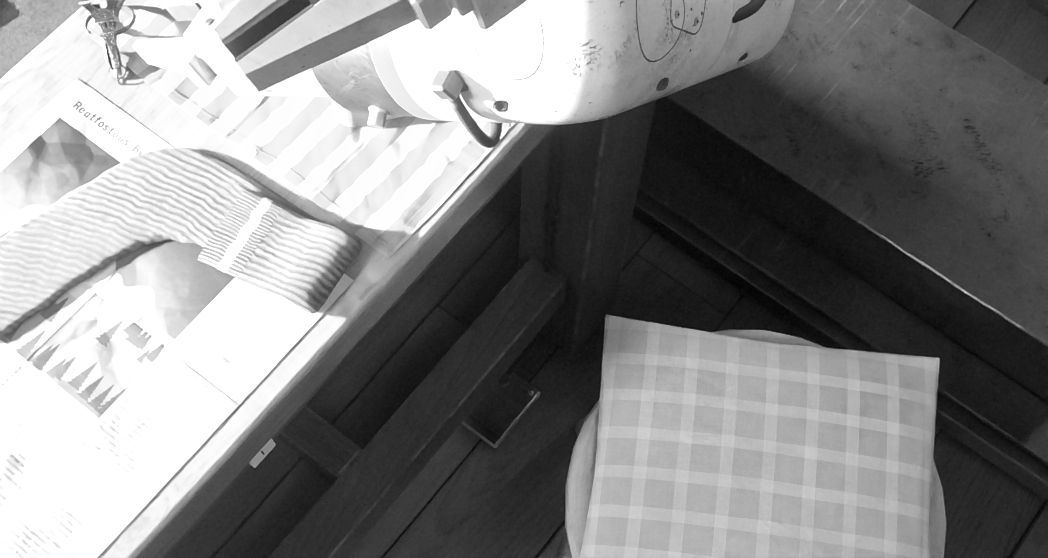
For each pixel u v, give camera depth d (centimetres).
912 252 141.4
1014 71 150.5
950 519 155.8
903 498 106.4
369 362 162.4
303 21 43.4
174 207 83.9
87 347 80.7
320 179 85.5
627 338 112.4
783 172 145.0
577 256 138.7
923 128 147.4
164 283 82.4
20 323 80.9
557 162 123.2
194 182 84.7
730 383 109.5
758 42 71.7
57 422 78.8
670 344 111.7
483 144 68.4
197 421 78.9
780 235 153.3
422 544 153.6
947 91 149.3
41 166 85.5
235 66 77.2
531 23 60.0
